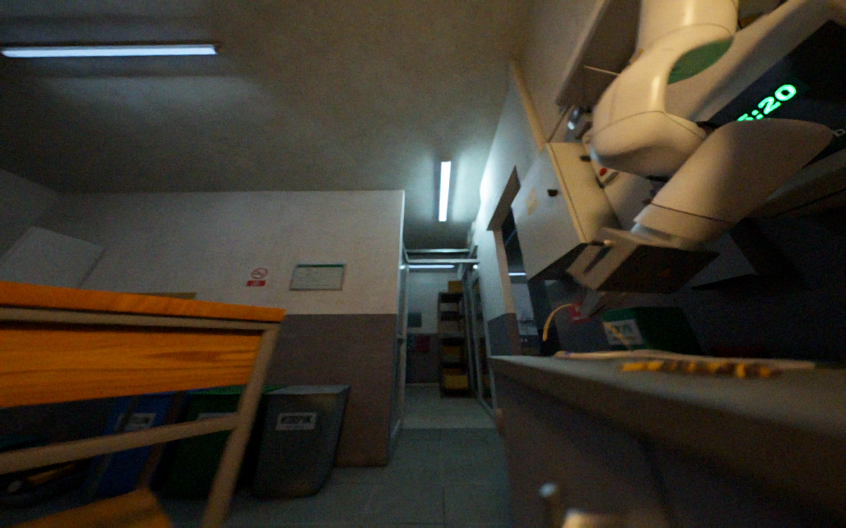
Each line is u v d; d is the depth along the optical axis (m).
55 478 1.346
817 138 0.198
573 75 0.693
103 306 0.378
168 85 1.647
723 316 0.452
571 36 0.925
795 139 0.201
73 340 0.371
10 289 0.326
